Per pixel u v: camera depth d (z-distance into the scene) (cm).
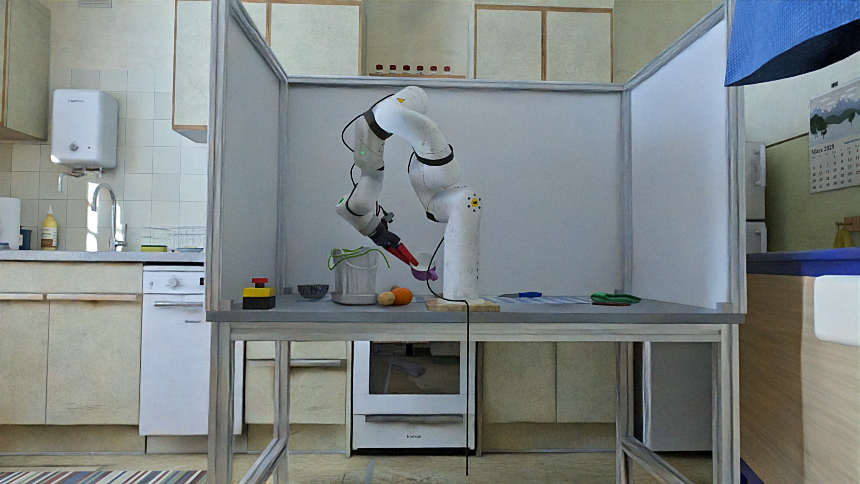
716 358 148.0
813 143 241.5
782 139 262.9
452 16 318.8
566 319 142.4
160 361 246.8
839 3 15.9
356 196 168.5
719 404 145.7
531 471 235.8
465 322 141.1
